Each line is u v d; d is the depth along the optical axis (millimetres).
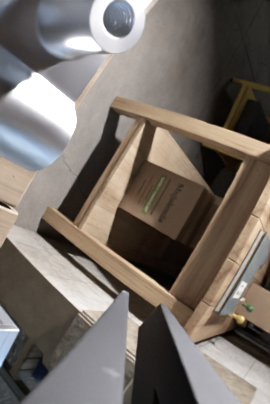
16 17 57
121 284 1313
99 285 1101
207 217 1378
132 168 1276
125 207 1281
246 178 949
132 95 1414
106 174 1230
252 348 1400
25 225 1257
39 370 1239
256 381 885
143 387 57
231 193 957
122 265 1040
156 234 1657
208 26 1618
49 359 740
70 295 829
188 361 51
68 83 75
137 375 61
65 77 74
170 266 1978
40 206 1279
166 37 1411
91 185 1460
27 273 886
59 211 1373
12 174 215
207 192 1172
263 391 810
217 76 1902
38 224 1310
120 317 55
